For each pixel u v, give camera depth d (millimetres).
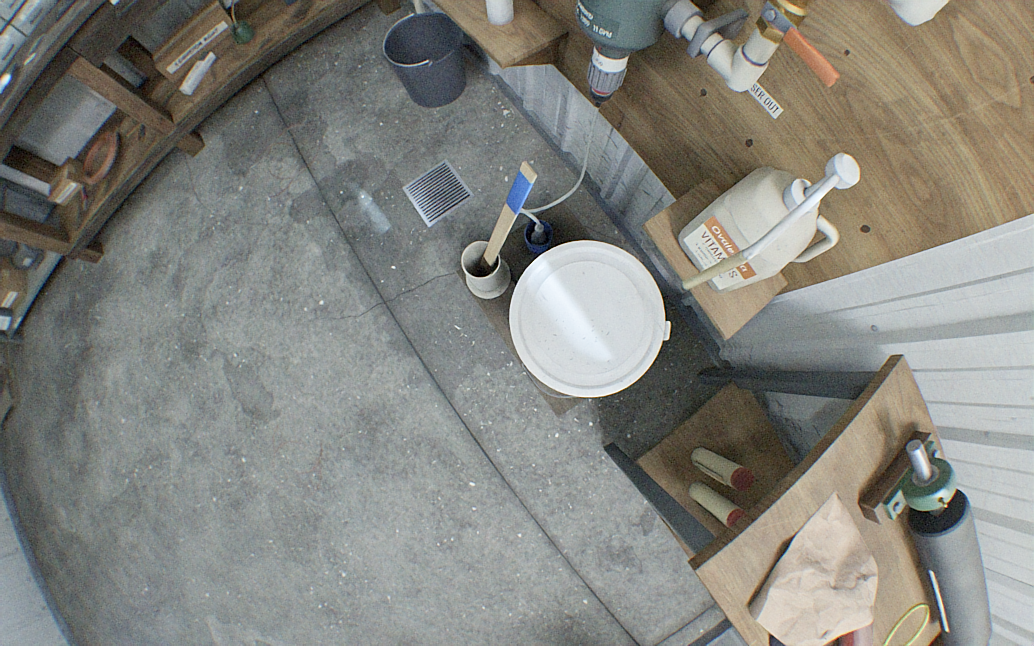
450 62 1165
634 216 1170
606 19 430
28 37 568
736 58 363
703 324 1179
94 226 1200
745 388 926
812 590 355
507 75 1275
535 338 735
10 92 522
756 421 952
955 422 410
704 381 1171
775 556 406
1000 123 179
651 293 738
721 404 963
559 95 1064
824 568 371
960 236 283
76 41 617
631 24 426
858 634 328
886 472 406
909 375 433
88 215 1157
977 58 168
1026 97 141
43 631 858
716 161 639
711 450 946
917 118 266
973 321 327
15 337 1249
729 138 572
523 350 726
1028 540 257
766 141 503
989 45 149
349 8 1313
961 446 393
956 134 232
